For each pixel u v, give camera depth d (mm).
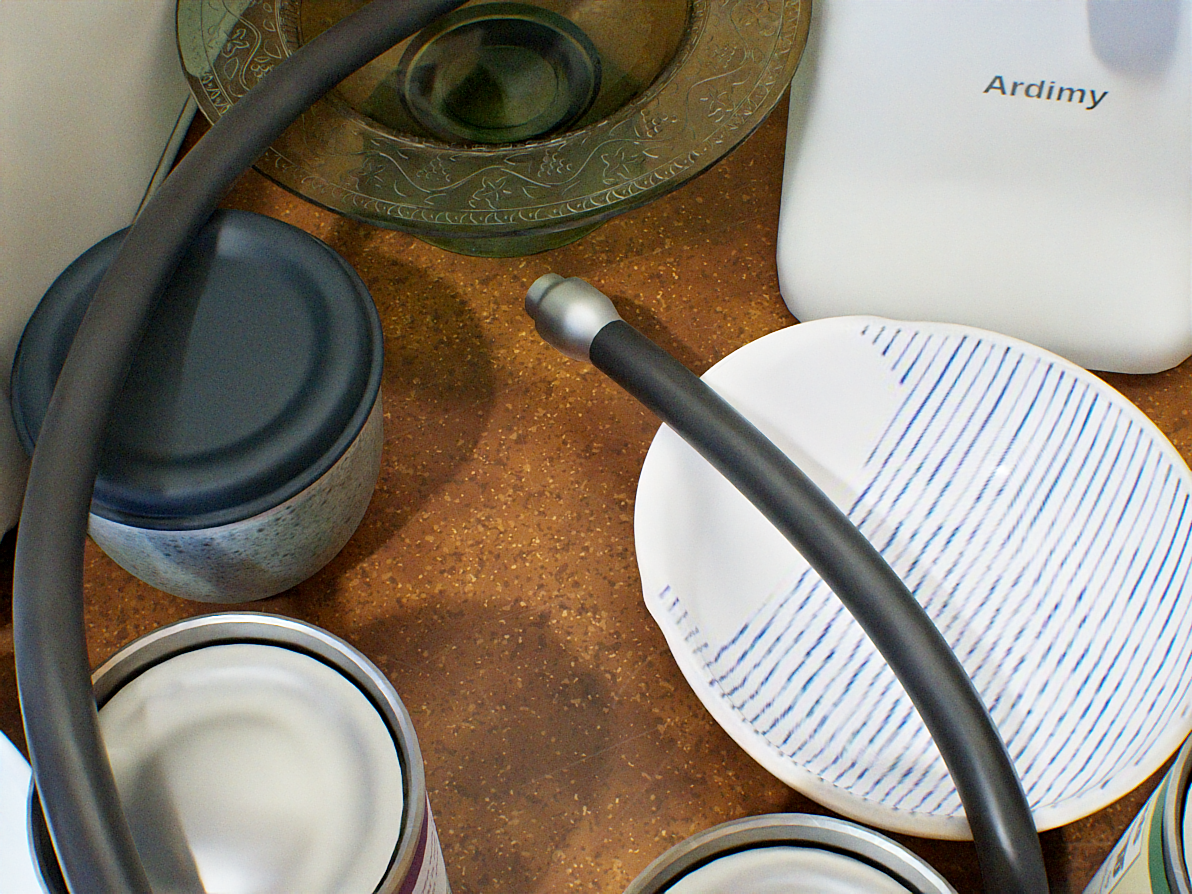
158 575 439
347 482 435
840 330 472
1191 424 503
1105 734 437
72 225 472
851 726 449
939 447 485
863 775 436
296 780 341
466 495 495
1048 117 462
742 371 466
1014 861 386
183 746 345
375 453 449
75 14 449
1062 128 464
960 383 479
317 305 432
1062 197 482
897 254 494
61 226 465
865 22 451
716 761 455
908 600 411
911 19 442
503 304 528
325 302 431
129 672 353
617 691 465
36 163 444
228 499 408
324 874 332
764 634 460
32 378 420
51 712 326
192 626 353
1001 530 478
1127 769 408
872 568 415
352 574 484
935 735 401
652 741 458
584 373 515
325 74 471
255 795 340
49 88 443
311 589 481
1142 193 477
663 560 439
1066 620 463
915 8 439
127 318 403
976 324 498
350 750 345
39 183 448
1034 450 478
